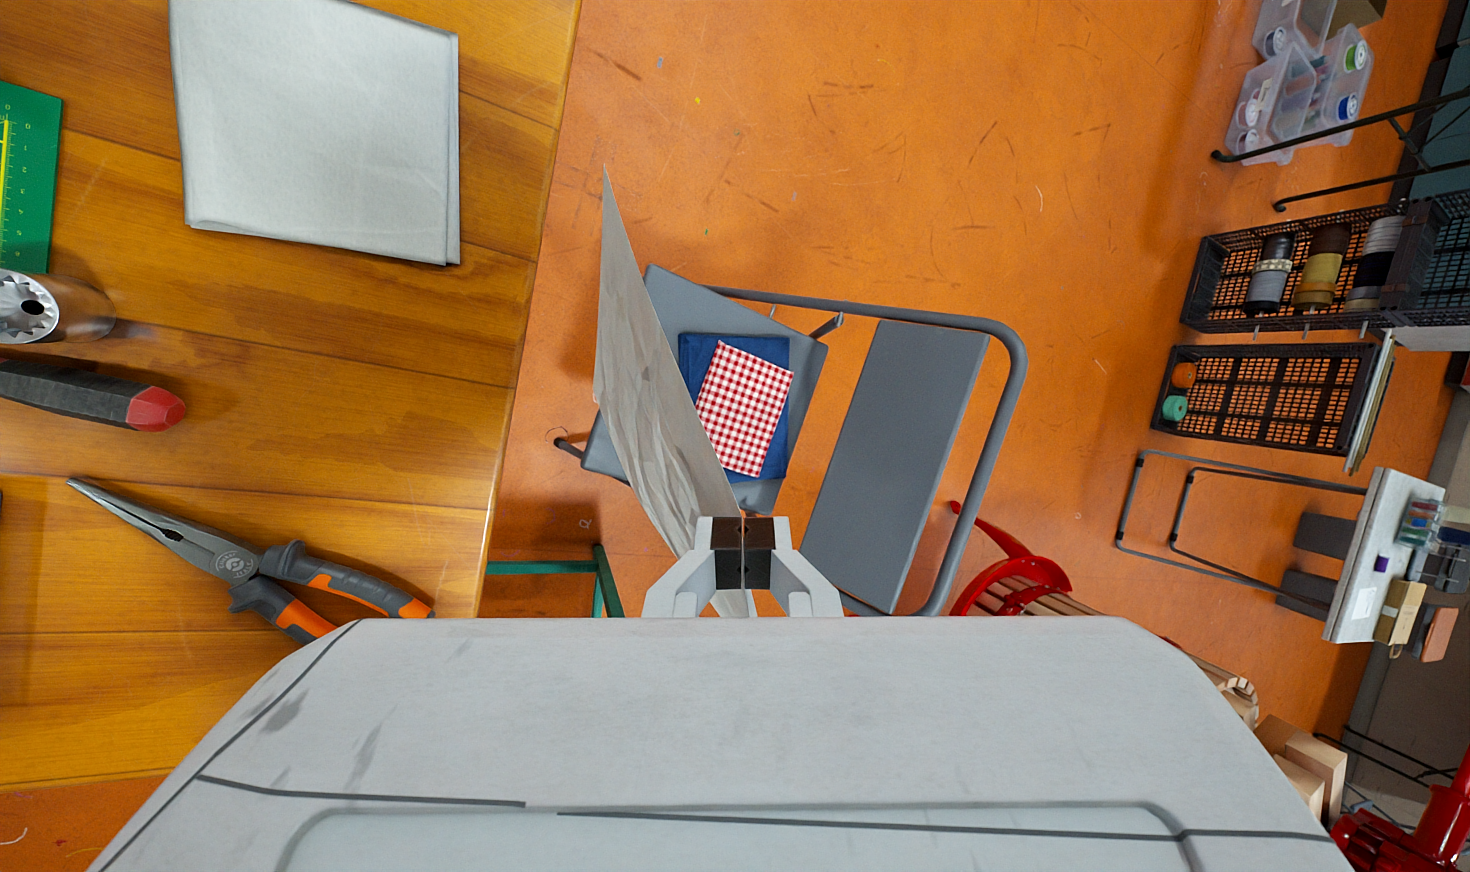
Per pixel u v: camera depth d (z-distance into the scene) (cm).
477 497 41.1
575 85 104.4
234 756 8.2
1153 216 190.5
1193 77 187.0
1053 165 164.6
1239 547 265.1
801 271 132.9
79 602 32.4
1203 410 228.0
